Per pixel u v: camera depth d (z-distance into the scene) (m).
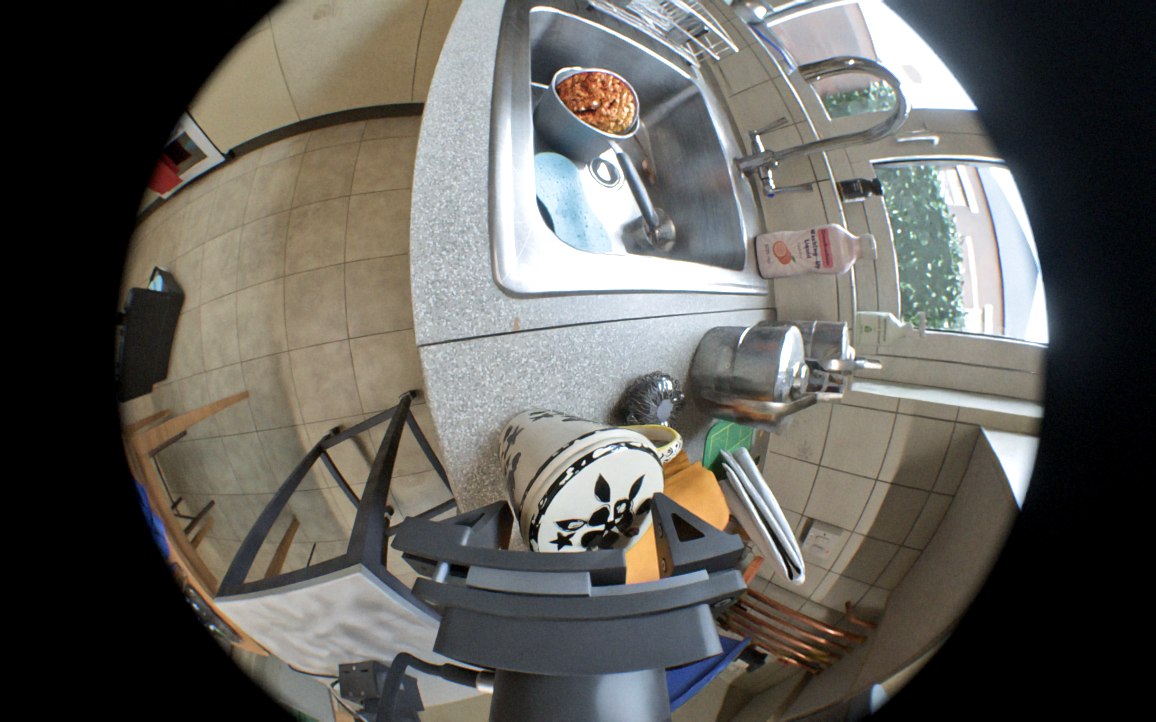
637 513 0.120
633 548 0.194
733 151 0.365
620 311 0.242
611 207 0.432
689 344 0.299
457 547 0.070
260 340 0.522
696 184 0.416
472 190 0.165
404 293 0.862
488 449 0.188
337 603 0.106
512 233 0.182
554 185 0.357
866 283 0.339
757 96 0.320
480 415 0.184
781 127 0.317
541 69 0.289
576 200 0.379
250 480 0.440
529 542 0.095
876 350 0.340
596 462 0.106
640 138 0.459
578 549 0.103
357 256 0.740
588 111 0.295
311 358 0.671
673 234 0.466
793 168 0.340
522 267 0.189
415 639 0.146
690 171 0.417
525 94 0.168
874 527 0.239
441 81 0.128
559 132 0.317
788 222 0.394
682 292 0.284
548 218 0.368
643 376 0.245
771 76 0.260
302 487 0.617
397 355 0.868
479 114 0.154
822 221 0.330
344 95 0.374
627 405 0.234
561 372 0.216
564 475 0.101
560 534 0.098
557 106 0.273
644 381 0.236
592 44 0.236
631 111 0.304
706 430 0.338
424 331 0.160
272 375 0.564
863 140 0.147
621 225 0.446
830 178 0.278
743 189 0.376
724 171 0.361
